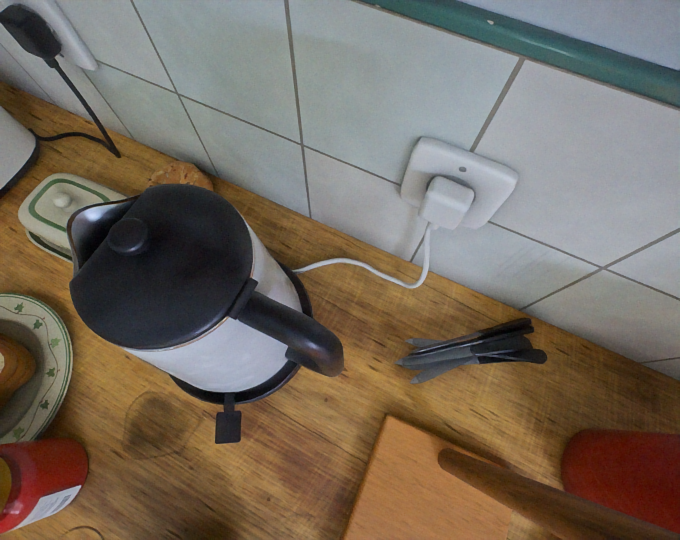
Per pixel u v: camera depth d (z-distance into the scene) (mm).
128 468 375
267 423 394
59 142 531
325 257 470
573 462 363
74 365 413
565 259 322
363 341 430
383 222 411
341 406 402
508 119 228
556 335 437
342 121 298
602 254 295
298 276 460
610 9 167
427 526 346
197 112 388
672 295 299
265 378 367
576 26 179
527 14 184
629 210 246
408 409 402
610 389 415
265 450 384
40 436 371
